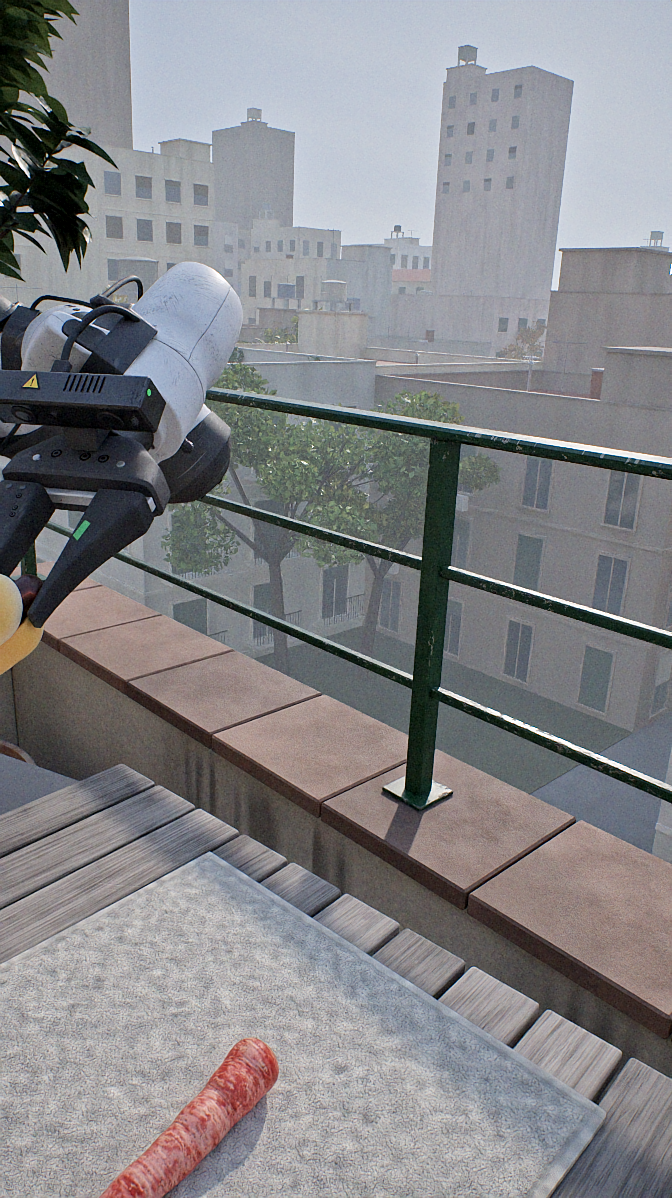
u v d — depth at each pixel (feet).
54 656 5.742
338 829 3.751
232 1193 1.502
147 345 2.129
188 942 2.093
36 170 4.128
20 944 2.082
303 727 4.480
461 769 4.128
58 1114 1.635
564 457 2.953
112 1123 1.622
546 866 3.426
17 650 1.779
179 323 2.219
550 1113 1.677
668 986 2.830
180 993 1.937
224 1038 1.822
